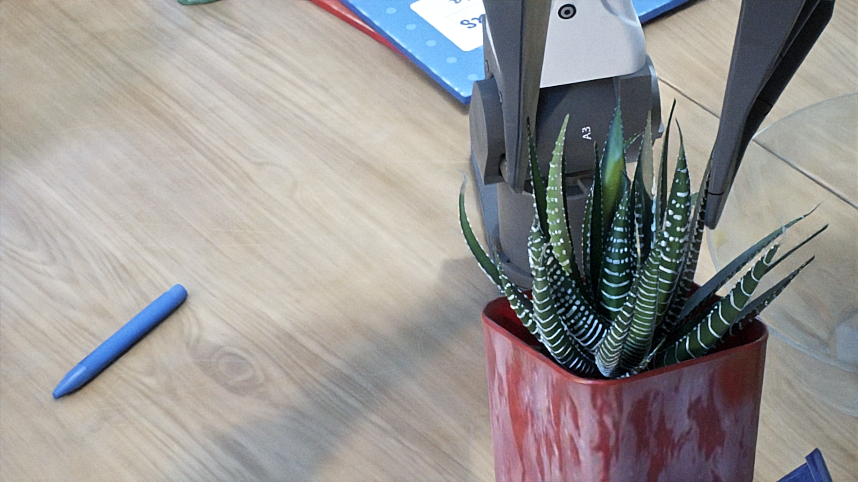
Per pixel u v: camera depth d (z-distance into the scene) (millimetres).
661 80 1388
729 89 728
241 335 1247
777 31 714
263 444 1189
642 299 739
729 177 752
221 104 1392
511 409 777
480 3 1429
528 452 774
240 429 1197
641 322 744
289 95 1394
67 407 1216
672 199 744
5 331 1260
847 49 1396
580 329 755
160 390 1221
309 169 1344
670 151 1337
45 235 1315
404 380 1216
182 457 1185
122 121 1385
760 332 771
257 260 1290
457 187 1325
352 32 1436
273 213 1318
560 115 1153
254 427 1198
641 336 748
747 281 740
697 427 757
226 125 1377
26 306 1273
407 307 1256
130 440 1196
